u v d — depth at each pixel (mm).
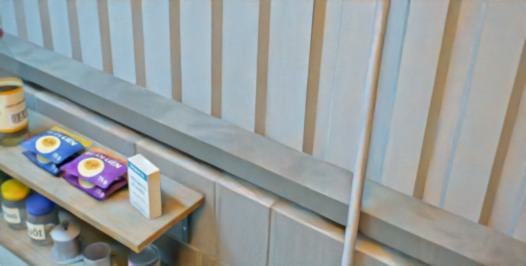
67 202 1199
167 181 1285
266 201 1169
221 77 1280
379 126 1086
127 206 1198
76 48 1545
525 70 889
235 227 1239
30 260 1408
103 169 1212
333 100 1101
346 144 1118
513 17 857
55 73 1463
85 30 1477
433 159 1041
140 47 1395
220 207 1246
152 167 1136
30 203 1421
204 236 1313
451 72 966
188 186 1284
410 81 992
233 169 1179
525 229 961
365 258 1054
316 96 1146
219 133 1237
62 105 1489
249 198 1182
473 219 1011
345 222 1052
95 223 1156
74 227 1418
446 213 1027
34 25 1603
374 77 885
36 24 1595
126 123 1340
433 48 948
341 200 1045
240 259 1267
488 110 928
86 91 1390
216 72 1269
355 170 966
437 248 954
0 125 1343
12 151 1360
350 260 1045
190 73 1303
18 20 1655
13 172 1291
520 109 919
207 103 1304
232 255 1278
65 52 1561
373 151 1113
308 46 1090
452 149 1004
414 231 977
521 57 872
